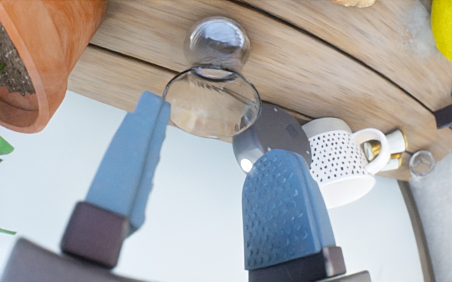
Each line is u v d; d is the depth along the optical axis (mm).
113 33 192
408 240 246
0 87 127
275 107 216
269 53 186
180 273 173
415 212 291
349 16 150
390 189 354
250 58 192
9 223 143
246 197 93
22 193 173
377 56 167
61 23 99
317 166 183
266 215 75
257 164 98
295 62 188
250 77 206
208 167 287
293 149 184
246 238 77
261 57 190
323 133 206
